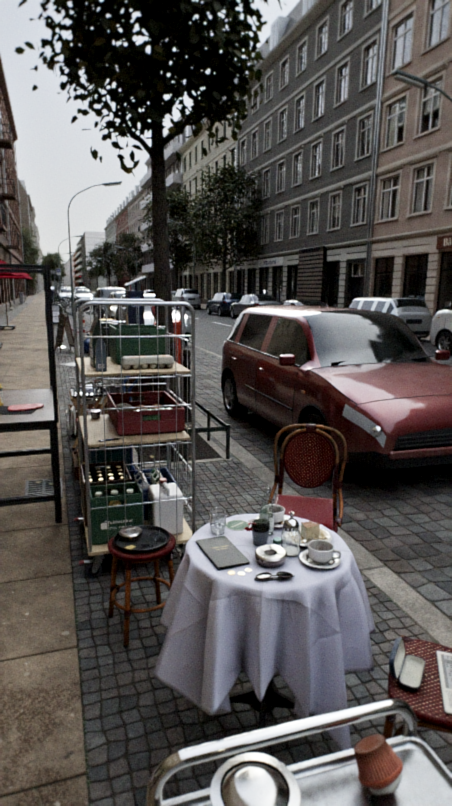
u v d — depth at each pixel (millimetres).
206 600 1939
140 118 4905
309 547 1938
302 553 1991
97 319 3154
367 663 1962
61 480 4874
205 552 2007
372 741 913
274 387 5844
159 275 5540
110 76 4835
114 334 3350
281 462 3205
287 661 1878
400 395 4640
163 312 5615
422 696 1722
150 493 3392
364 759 886
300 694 1815
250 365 6536
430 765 953
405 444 4416
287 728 921
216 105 5349
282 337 5943
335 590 1909
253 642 1827
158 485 3483
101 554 3176
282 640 1871
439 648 1950
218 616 1805
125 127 4667
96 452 3966
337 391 4667
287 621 1838
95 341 3165
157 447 5917
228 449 5524
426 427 4457
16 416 3927
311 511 2958
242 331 7126
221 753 882
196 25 4670
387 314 6030
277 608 1797
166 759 868
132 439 3160
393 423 4393
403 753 976
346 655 1998
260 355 6309
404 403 4539
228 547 2050
